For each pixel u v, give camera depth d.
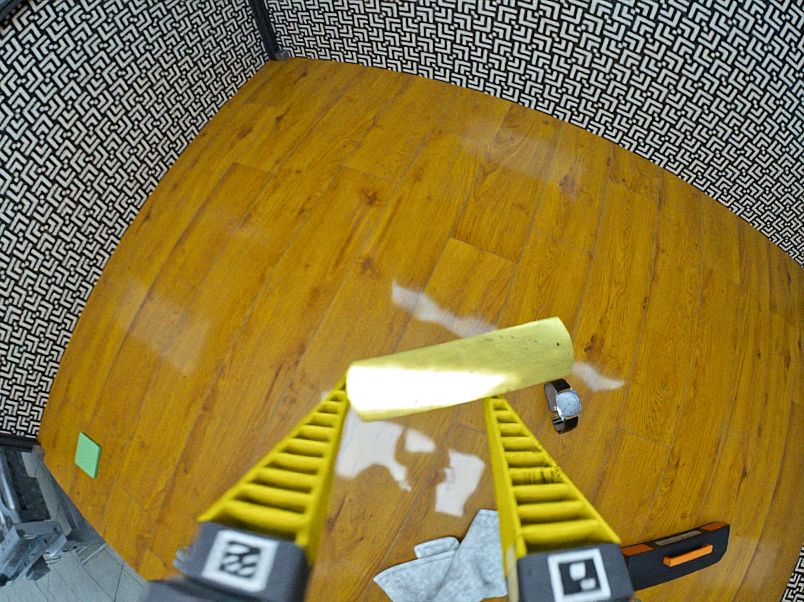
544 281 0.612
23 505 0.577
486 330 0.589
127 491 0.509
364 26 0.714
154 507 0.501
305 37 0.800
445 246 0.642
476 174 0.693
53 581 0.991
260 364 0.587
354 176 0.704
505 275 0.619
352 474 0.523
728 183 0.598
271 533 0.111
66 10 0.278
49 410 0.563
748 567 0.373
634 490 0.481
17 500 0.539
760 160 0.485
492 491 0.504
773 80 0.322
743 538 0.404
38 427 0.546
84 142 0.493
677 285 0.596
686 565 0.375
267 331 0.606
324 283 0.630
